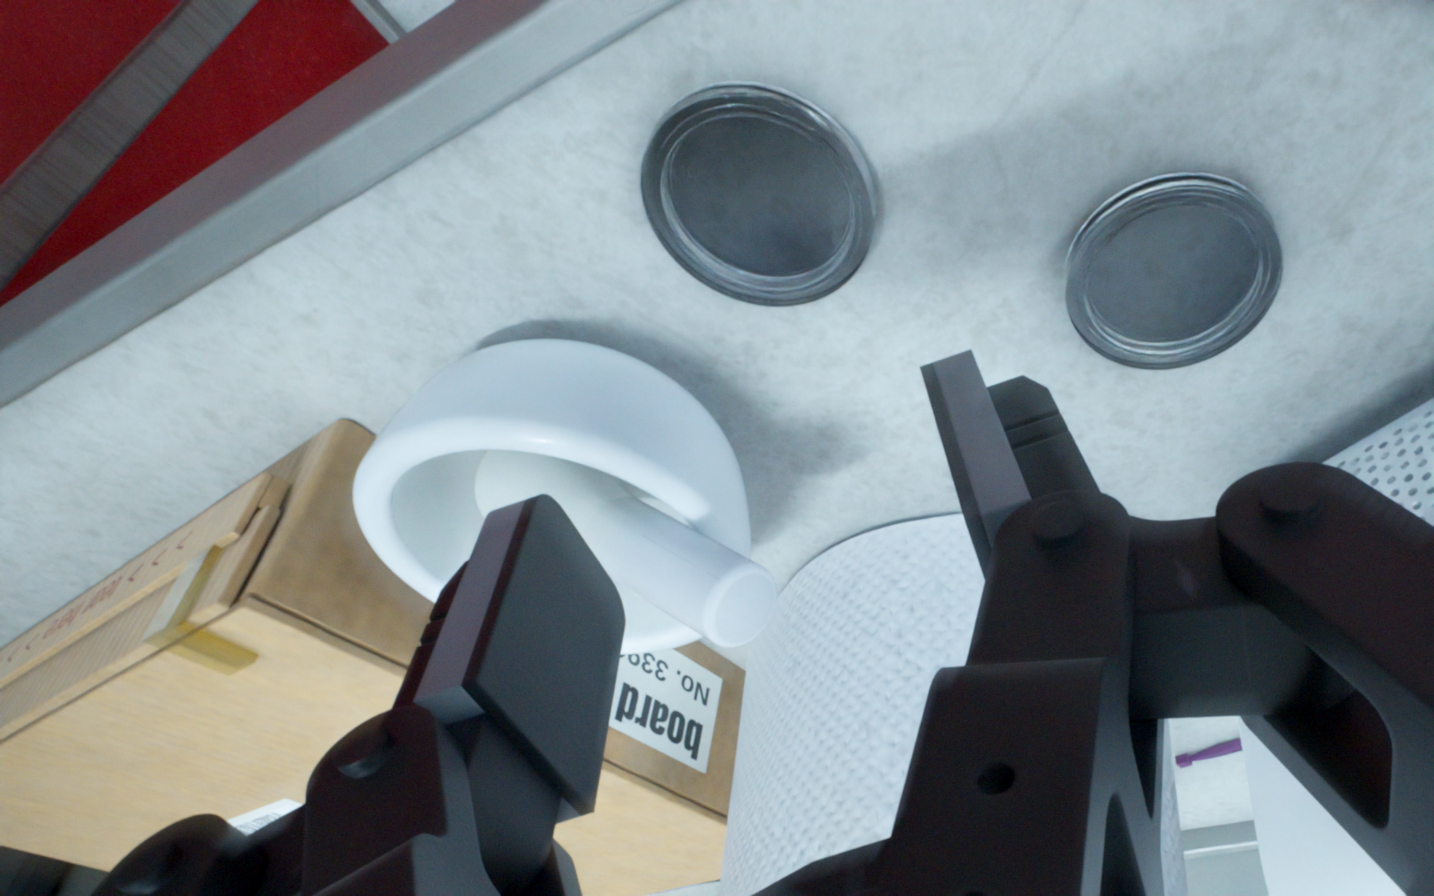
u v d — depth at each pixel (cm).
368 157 19.9
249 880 8.4
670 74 19.8
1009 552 8.2
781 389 27.0
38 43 95.5
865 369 26.4
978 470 9.5
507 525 11.3
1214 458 29.2
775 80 19.8
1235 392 26.9
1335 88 19.8
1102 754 6.1
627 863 40.3
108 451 29.5
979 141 20.9
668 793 34.6
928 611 29.2
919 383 26.8
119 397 27.6
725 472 25.0
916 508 31.3
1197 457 29.1
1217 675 8.4
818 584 32.2
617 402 22.9
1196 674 8.4
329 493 27.0
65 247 115.3
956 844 5.6
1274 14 18.7
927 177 21.6
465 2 20.6
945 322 25.0
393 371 26.6
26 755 32.0
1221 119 20.4
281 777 33.2
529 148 21.1
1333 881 21.6
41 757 32.1
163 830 8.6
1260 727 8.9
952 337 25.4
